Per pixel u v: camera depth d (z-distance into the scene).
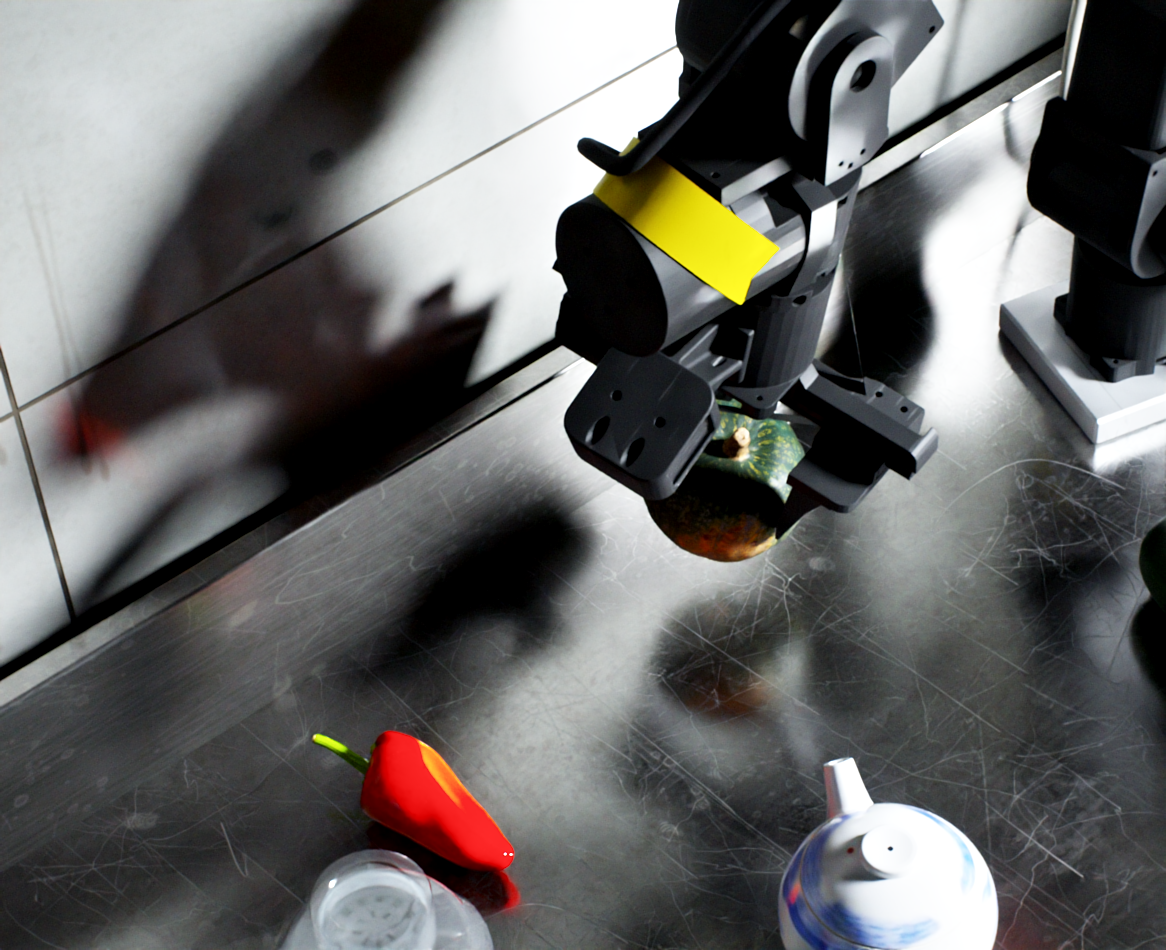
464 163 1.157
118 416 1.107
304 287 1.135
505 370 1.253
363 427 1.210
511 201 1.190
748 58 0.998
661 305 1.009
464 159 1.155
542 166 1.190
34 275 1.036
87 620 1.164
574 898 1.150
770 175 1.022
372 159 1.119
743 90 1.011
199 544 1.183
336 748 1.176
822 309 1.103
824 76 0.993
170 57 1.020
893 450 1.126
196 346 1.113
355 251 1.143
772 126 1.033
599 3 1.155
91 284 1.057
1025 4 1.356
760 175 1.018
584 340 1.158
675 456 1.061
